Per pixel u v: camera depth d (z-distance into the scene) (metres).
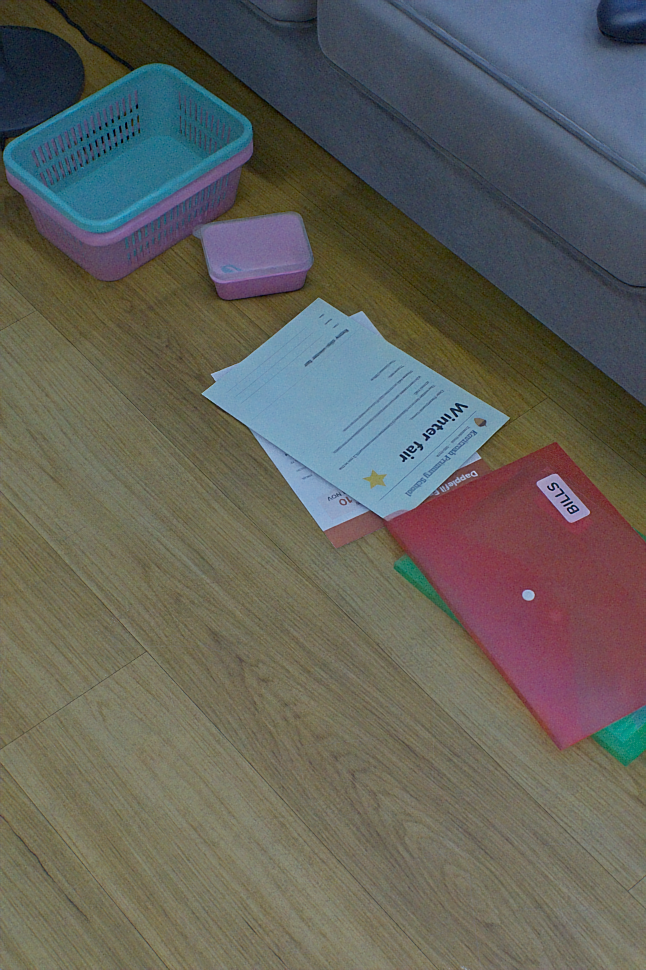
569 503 1.927
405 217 2.240
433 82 1.805
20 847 1.688
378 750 1.756
